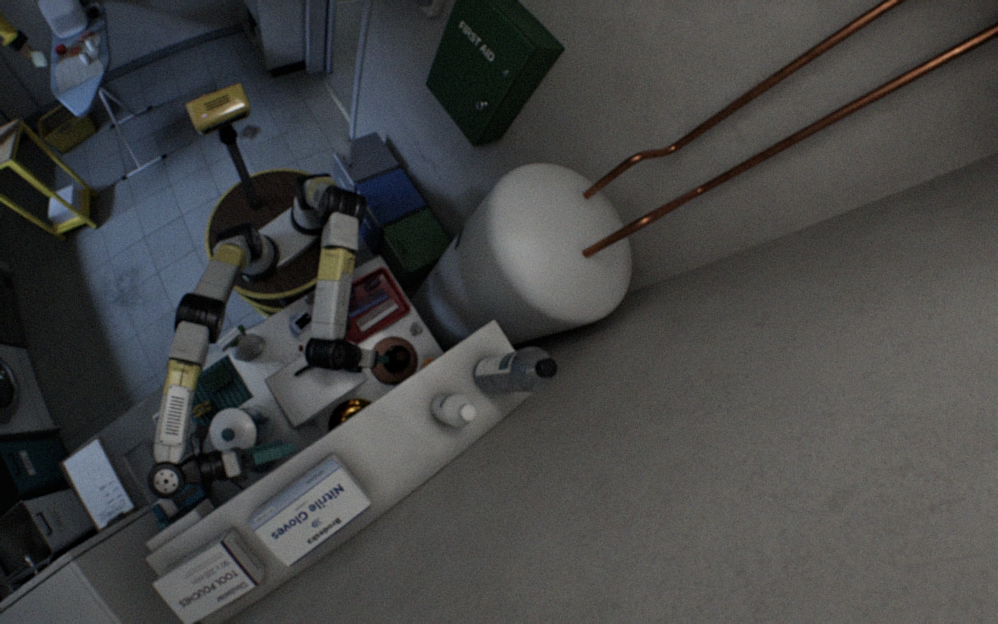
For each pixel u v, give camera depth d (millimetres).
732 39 446
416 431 667
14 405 807
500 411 747
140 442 722
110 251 1415
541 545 310
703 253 811
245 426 717
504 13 695
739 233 695
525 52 721
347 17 2429
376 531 546
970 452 74
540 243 729
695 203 754
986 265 118
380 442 634
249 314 1761
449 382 715
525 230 731
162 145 1631
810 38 327
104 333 1343
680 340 542
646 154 632
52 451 980
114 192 1453
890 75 246
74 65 741
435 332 1393
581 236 762
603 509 308
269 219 1089
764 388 294
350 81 2308
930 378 131
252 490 517
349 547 532
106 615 264
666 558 207
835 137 397
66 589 240
